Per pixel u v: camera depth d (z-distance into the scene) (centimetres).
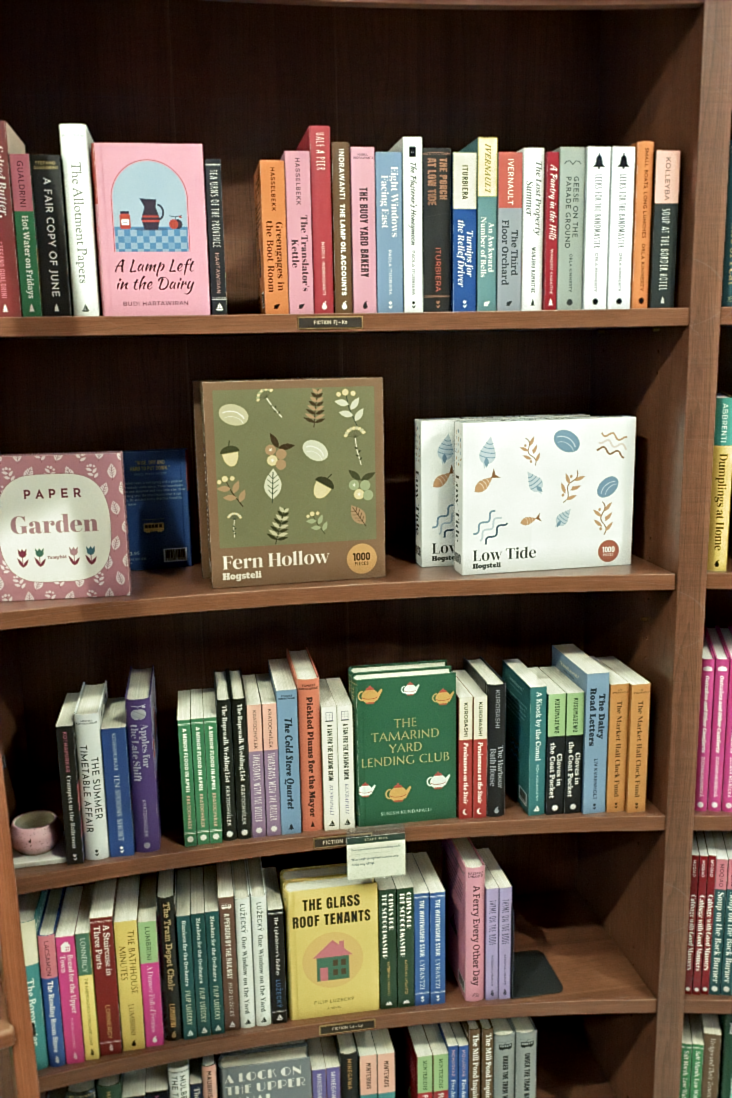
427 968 160.8
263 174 132.8
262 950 155.0
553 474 149.0
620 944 175.6
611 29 160.0
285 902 155.3
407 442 172.2
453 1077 165.3
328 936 157.0
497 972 162.1
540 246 139.9
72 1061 150.1
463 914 160.9
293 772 150.3
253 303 163.3
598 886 184.3
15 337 137.2
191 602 140.4
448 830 154.5
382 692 150.2
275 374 166.1
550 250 139.6
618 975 168.5
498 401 173.4
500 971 161.9
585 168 138.0
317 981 158.2
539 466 148.3
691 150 137.1
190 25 153.6
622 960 172.6
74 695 152.5
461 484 146.9
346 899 156.2
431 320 138.7
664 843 156.4
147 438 164.7
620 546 153.5
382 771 152.7
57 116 153.0
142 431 164.3
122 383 162.3
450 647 180.9
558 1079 185.4
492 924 160.2
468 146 140.7
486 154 136.5
